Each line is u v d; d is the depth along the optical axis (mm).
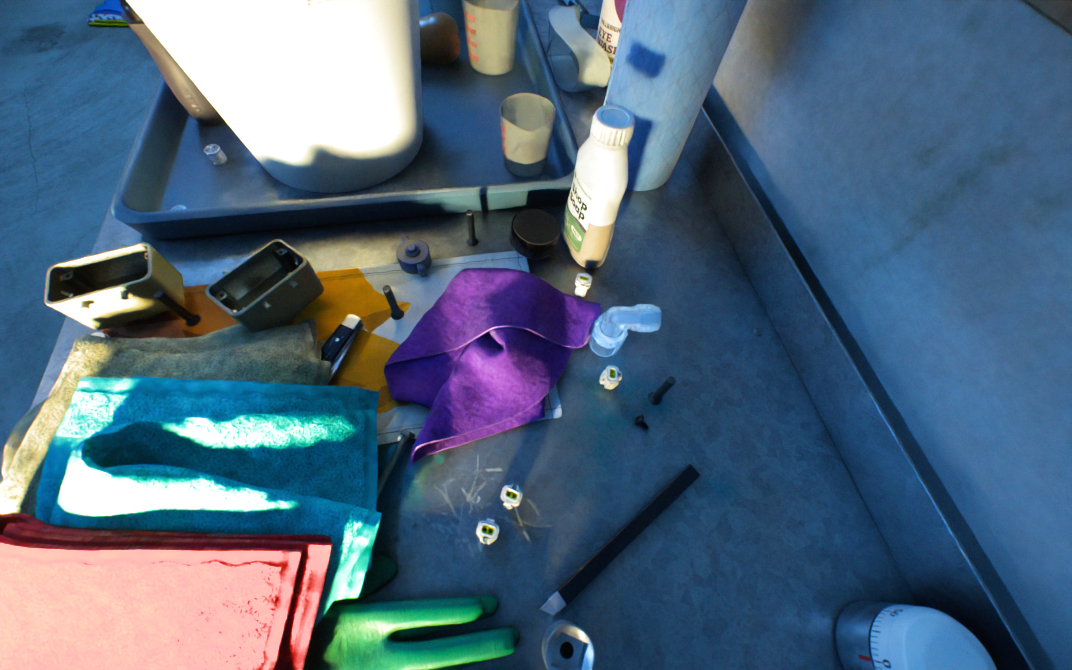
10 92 1801
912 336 332
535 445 353
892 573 324
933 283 312
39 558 223
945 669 245
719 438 367
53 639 229
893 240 337
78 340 292
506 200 461
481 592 300
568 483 340
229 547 249
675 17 348
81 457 222
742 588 312
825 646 298
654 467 351
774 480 352
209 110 486
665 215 492
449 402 350
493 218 472
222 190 457
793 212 433
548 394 374
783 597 311
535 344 371
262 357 309
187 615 239
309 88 350
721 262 463
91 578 230
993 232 273
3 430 1151
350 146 415
